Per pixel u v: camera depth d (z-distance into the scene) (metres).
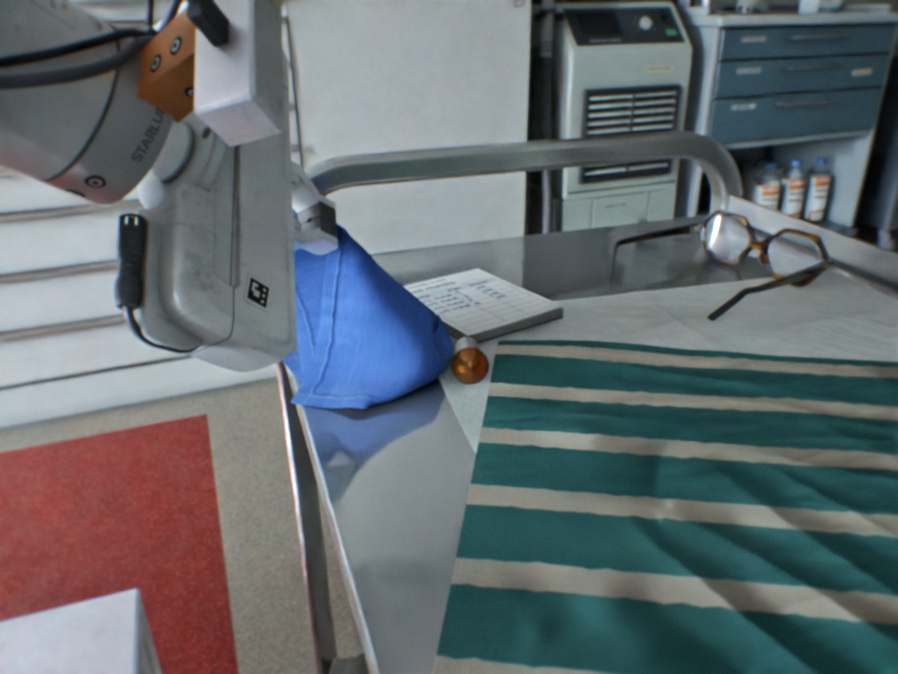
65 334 1.725
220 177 0.354
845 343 0.482
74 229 1.641
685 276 0.603
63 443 1.707
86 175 0.301
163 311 0.318
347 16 1.685
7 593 1.272
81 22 0.282
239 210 0.356
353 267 0.438
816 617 0.268
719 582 0.285
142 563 1.338
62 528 1.429
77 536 1.407
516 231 2.087
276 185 0.384
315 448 0.378
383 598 0.283
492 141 1.947
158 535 1.408
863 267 0.600
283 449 1.674
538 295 0.542
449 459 0.368
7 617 1.222
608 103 2.082
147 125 0.302
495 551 0.304
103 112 0.290
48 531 1.422
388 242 1.951
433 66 1.807
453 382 0.439
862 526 0.314
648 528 0.315
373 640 0.264
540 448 0.371
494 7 1.805
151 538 1.400
